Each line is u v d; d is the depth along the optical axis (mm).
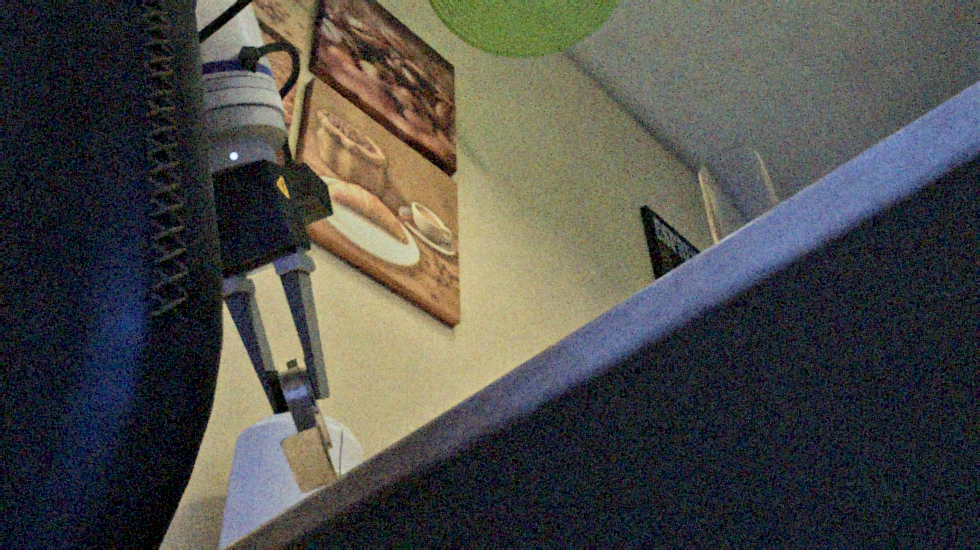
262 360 709
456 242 1506
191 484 932
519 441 475
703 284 416
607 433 474
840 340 431
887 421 480
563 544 553
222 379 1029
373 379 1216
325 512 533
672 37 2410
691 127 2619
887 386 459
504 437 472
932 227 383
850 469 511
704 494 521
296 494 849
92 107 307
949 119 368
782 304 411
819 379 452
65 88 320
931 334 432
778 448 493
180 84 321
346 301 1255
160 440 258
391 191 1438
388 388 1230
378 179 1428
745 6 2358
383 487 508
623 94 2528
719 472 506
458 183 1648
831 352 437
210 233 292
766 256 399
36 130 320
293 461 672
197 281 278
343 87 1494
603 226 2035
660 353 431
